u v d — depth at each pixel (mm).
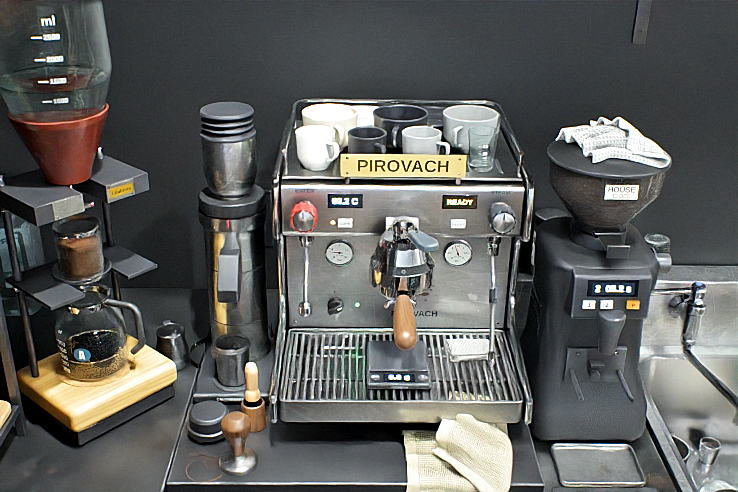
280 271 1457
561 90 1652
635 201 1367
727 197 1751
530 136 1691
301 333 1511
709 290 1763
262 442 1379
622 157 1355
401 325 1237
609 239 1397
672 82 1647
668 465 1487
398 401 1331
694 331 1714
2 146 1690
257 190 1460
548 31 1603
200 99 1653
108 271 1350
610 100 1661
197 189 1733
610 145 1381
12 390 1346
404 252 1299
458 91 1651
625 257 1364
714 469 1820
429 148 1349
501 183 1357
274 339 1610
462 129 1408
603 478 1444
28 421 1420
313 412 1338
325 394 1353
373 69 1631
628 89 1652
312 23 1593
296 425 1419
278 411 1353
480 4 1581
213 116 1352
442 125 1526
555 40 1611
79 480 1295
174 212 1754
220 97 1652
